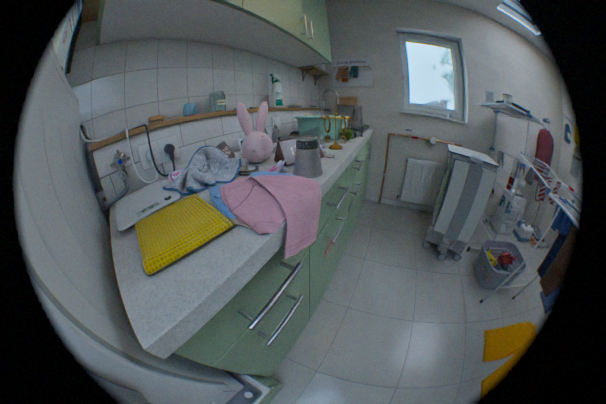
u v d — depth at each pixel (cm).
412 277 89.4
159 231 19.0
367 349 51.6
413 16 83.9
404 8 83.4
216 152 45.8
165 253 15.3
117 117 32.3
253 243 20.5
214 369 19.8
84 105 17.5
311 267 49.5
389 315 68.3
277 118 97.8
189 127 52.0
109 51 17.7
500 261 50.6
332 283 99.0
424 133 136.2
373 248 124.7
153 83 41.5
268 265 26.8
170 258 15.1
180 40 43.3
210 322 15.2
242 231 22.8
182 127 49.4
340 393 29.6
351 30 126.8
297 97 138.9
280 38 66.9
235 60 74.2
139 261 14.6
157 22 23.9
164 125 42.1
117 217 20.8
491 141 90.1
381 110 151.9
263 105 51.0
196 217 23.0
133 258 14.7
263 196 28.1
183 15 27.6
